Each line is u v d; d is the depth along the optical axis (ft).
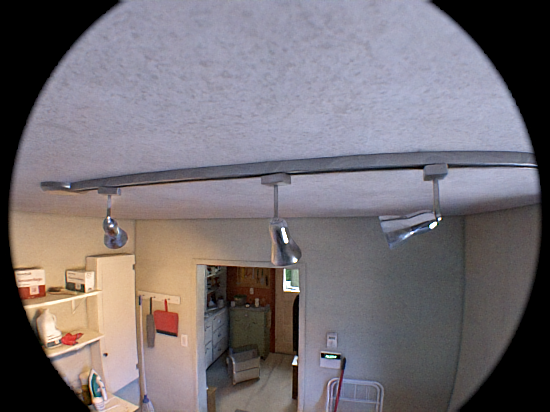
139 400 7.028
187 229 6.923
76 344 4.539
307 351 5.768
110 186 1.578
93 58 0.431
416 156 1.045
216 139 0.940
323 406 5.555
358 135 0.890
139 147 1.007
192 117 0.749
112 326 5.942
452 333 4.886
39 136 0.784
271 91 0.609
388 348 5.258
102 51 0.416
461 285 4.915
